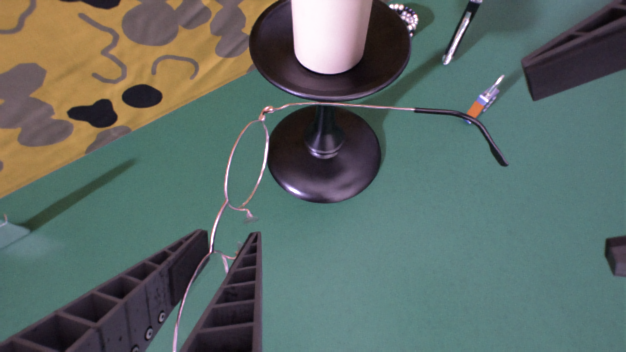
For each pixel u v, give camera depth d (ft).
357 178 1.264
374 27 0.915
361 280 1.117
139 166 1.343
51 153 1.272
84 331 0.258
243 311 0.288
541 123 1.437
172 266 0.364
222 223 1.221
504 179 1.303
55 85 1.097
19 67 0.995
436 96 1.517
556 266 1.135
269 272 1.132
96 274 1.133
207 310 0.275
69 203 1.265
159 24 1.160
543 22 1.767
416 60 1.632
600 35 0.259
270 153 1.336
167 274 0.359
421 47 1.678
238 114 1.473
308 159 1.287
